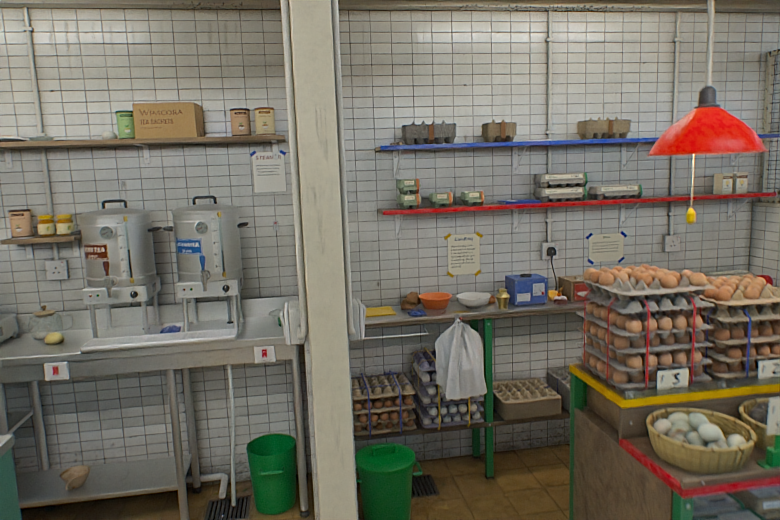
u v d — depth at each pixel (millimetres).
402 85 2876
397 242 2985
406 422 2849
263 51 2749
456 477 2992
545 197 2923
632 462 1685
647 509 1623
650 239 3212
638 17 3021
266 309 2909
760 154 3246
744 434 1616
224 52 2722
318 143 1193
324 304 1242
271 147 2818
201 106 2710
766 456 1554
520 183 3046
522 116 2996
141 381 2877
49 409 2825
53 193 2690
